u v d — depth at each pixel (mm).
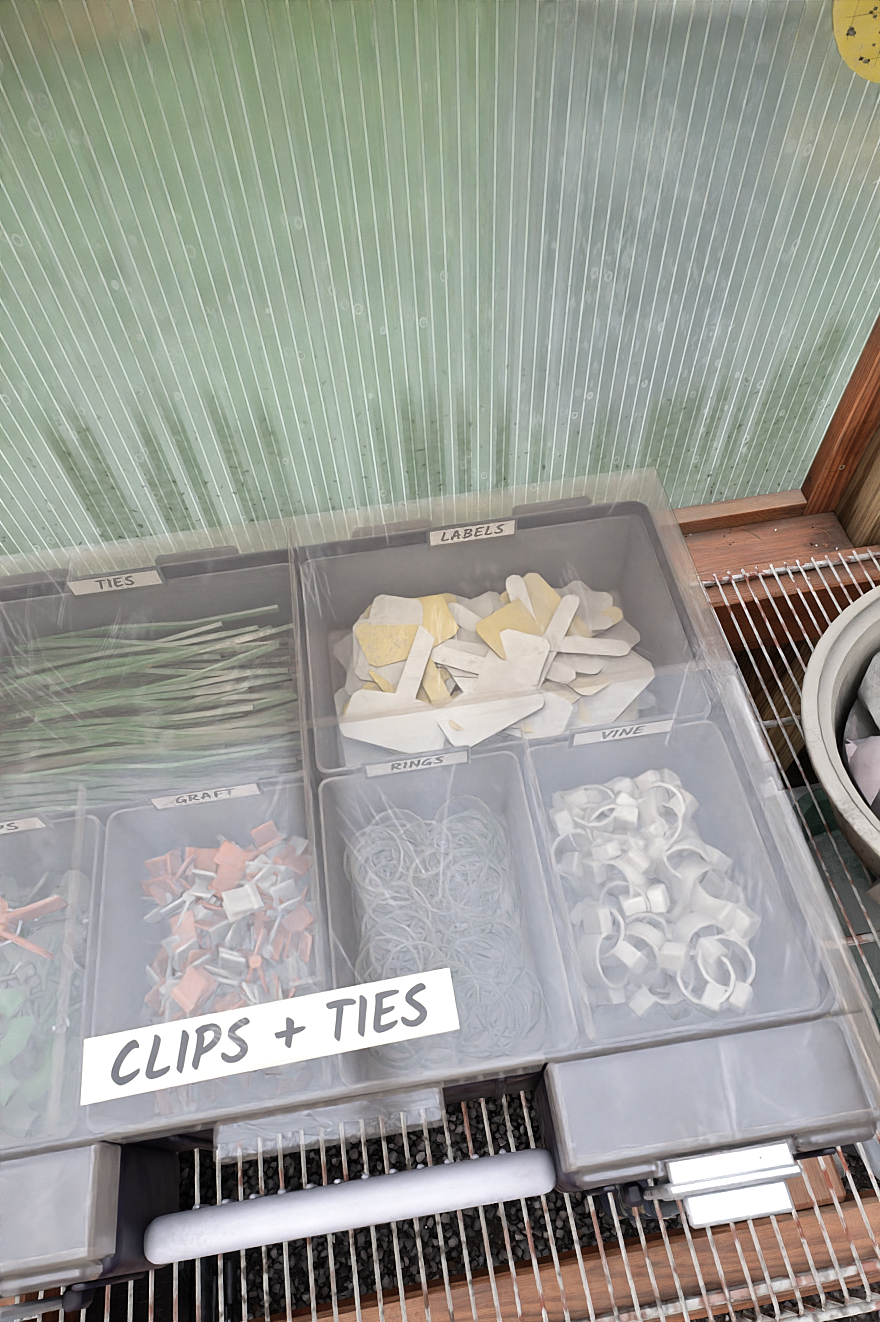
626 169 520
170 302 541
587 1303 480
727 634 788
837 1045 360
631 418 690
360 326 578
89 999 393
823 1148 350
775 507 788
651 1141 344
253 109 459
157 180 480
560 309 594
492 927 441
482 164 503
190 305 545
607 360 637
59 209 484
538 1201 1182
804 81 497
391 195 509
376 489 707
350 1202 360
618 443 710
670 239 564
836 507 805
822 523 799
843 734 639
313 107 463
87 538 697
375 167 494
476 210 525
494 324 594
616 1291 489
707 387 676
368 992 353
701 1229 518
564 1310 478
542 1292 483
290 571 526
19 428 599
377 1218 358
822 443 750
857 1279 489
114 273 520
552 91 477
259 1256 1165
